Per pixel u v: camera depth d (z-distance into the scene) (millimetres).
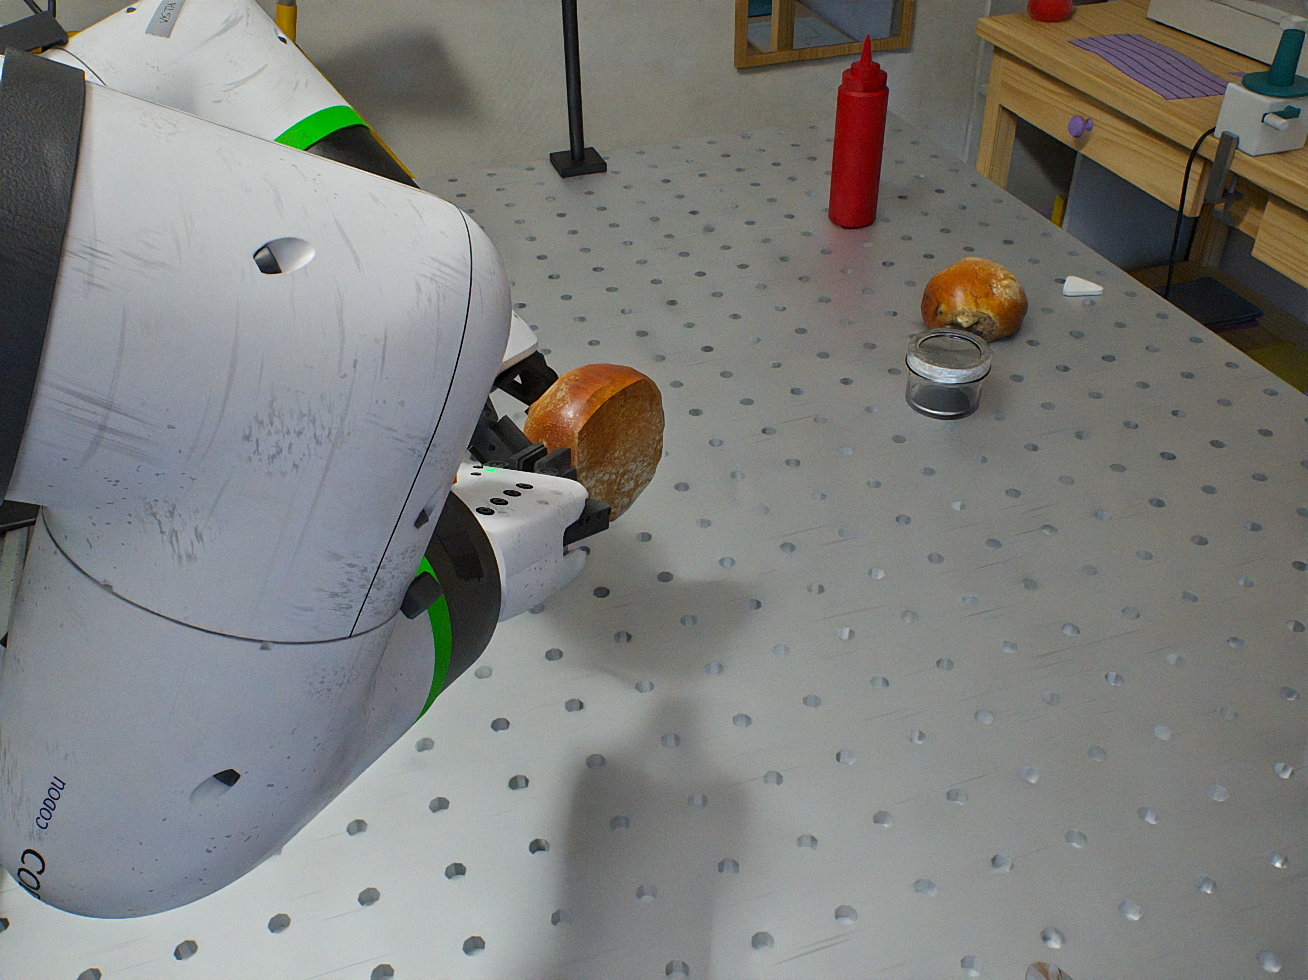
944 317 1147
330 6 2176
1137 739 758
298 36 2188
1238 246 2474
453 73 2314
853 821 712
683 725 774
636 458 740
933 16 2563
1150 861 686
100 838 325
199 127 283
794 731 768
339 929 660
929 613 854
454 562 453
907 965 637
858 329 1182
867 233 1357
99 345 254
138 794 320
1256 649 820
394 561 322
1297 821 706
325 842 707
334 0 2172
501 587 509
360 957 646
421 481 311
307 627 311
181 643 302
